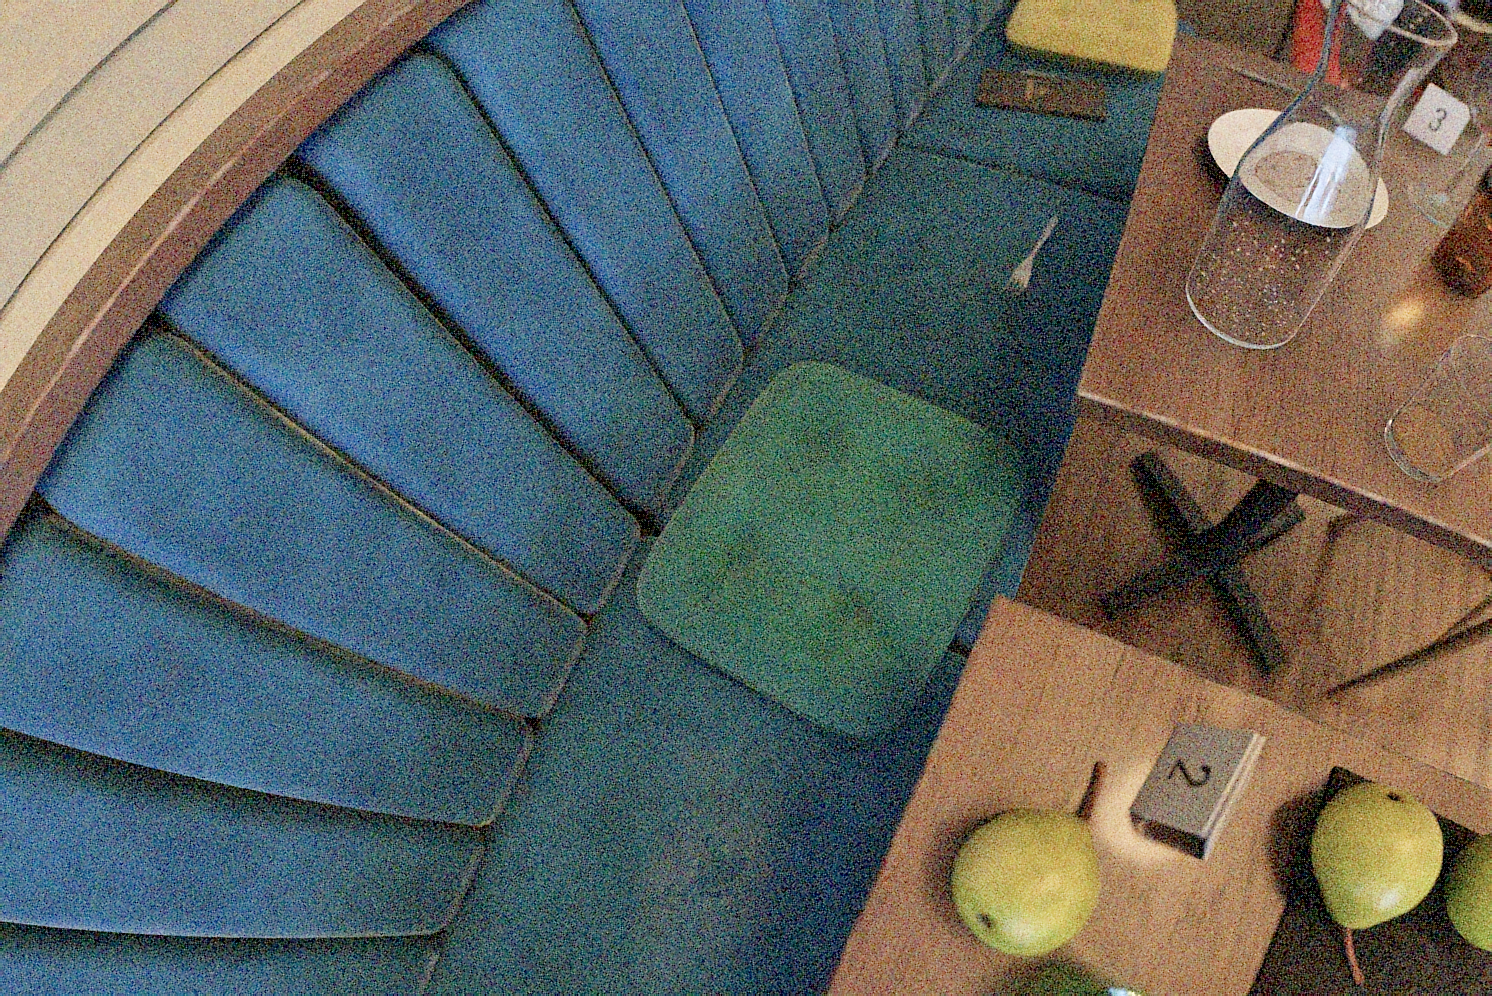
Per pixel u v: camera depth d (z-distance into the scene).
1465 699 1.068
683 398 0.706
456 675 0.506
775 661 0.593
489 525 0.502
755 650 0.597
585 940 0.560
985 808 0.352
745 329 0.766
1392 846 0.269
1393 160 0.568
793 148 0.716
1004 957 0.322
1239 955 0.316
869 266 0.858
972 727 0.369
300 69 0.275
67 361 0.197
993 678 0.379
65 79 0.167
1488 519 0.408
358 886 0.438
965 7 0.991
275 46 0.273
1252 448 0.433
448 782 0.518
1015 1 1.169
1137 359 0.461
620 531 0.661
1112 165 0.939
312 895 0.396
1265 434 0.436
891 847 0.346
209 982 0.311
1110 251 0.864
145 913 0.268
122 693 0.253
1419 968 0.300
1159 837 0.342
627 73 0.471
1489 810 0.334
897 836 0.348
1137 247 0.506
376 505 0.401
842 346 0.806
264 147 0.256
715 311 0.694
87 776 0.237
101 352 0.213
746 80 0.600
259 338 0.291
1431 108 0.560
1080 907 0.276
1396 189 0.548
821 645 0.600
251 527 0.316
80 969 0.222
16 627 0.192
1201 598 1.162
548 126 0.423
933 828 0.349
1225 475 1.255
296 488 0.340
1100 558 1.196
